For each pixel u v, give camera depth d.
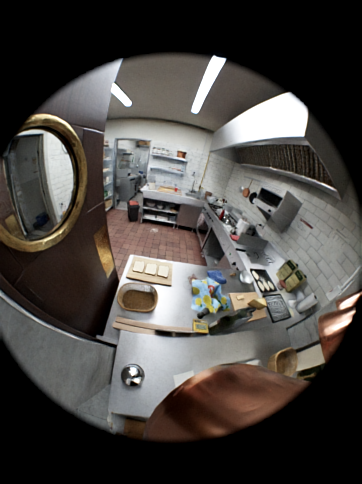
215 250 2.084
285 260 0.989
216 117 1.227
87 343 0.143
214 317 0.585
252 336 0.407
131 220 2.860
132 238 2.390
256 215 1.676
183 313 0.581
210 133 1.954
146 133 2.002
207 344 0.379
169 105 1.131
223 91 0.522
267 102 0.287
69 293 0.253
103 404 0.371
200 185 2.826
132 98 0.892
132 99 0.923
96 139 0.210
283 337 0.382
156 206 2.907
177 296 0.658
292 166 0.734
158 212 3.256
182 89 0.657
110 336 0.407
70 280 0.259
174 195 2.435
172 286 0.706
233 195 2.463
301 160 0.552
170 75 0.407
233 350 0.357
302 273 0.705
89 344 0.149
